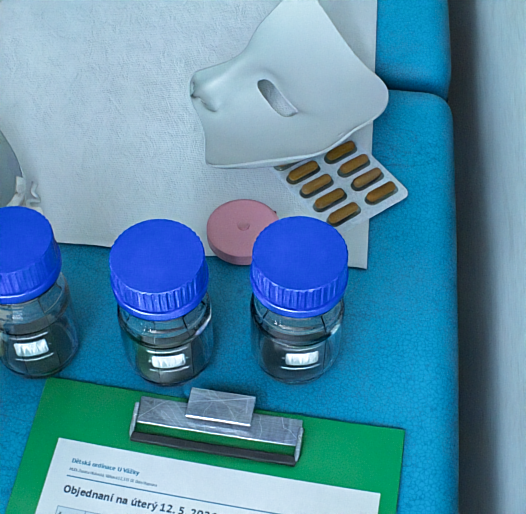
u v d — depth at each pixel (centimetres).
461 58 101.2
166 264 55.8
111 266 55.8
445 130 77.3
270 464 60.1
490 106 80.6
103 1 85.3
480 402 74.5
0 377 63.8
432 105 78.3
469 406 79.4
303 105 77.5
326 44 79.5
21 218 57.7
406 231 70.9
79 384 63.3
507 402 64.2
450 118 78.8
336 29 79.5
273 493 59.0
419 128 76.8
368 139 75.8
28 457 60.2
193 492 59.0
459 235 93.9
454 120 103.8
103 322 66.4
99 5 85.1
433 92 82.6
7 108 77.8
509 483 60.9
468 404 80.0
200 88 78.2
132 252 56.3
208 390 62.2
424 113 77.7
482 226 80.6
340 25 83.4
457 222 96.0
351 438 61.2
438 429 62.0
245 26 83.4
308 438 61.2
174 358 59.9
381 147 75.6
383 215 71.7
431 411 62.6
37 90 78.8
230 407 61.5
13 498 58.6
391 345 65.4
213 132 75.2
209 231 69.0
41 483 59.2
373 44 82.1
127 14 84.2
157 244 56.6
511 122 70.7
